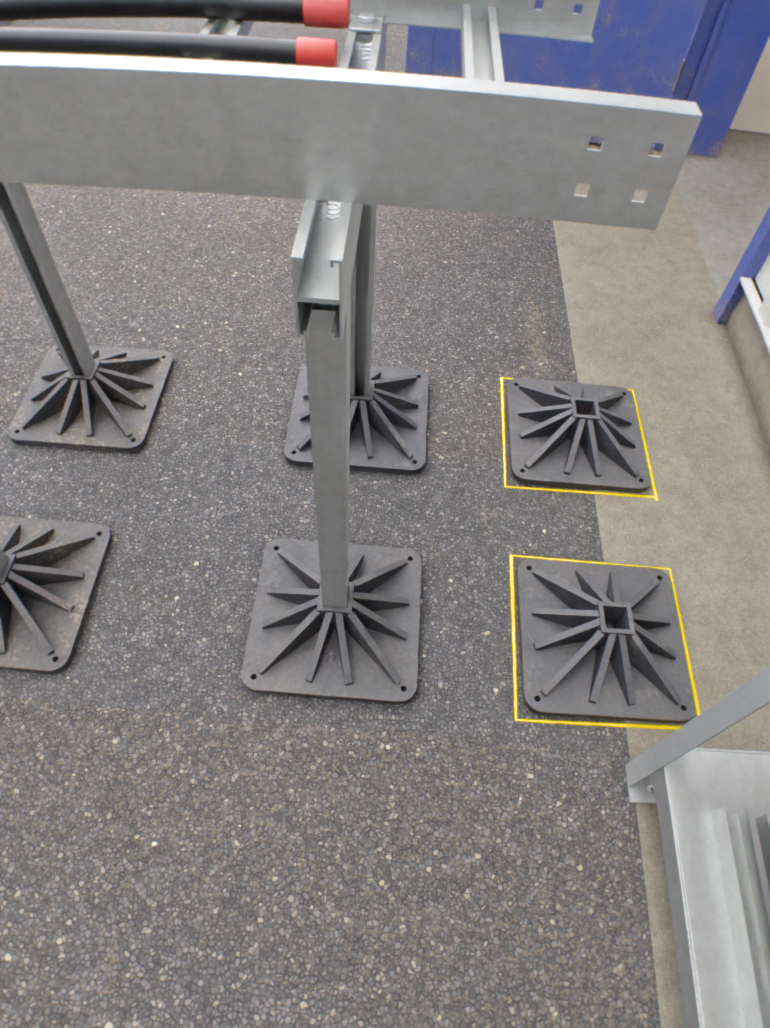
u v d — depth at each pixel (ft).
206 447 4.688
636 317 5.739
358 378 4.670
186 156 1.781
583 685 3.771
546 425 4.728
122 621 3.913
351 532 4.344
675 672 3.839
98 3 2.293
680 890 2.840
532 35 2.656
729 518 4.555
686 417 5.084
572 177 1.764
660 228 6.567
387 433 4.675
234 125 1.705
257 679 3.703
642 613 4.049
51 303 4.254
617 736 3.665
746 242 6.522
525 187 1.798
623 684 3.733
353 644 3.849
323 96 1.632
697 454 4.874
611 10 6.366
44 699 3.625
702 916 2.771
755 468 4.826
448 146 1.718
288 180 1.825
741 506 4.620
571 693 3.741
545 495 4.590
